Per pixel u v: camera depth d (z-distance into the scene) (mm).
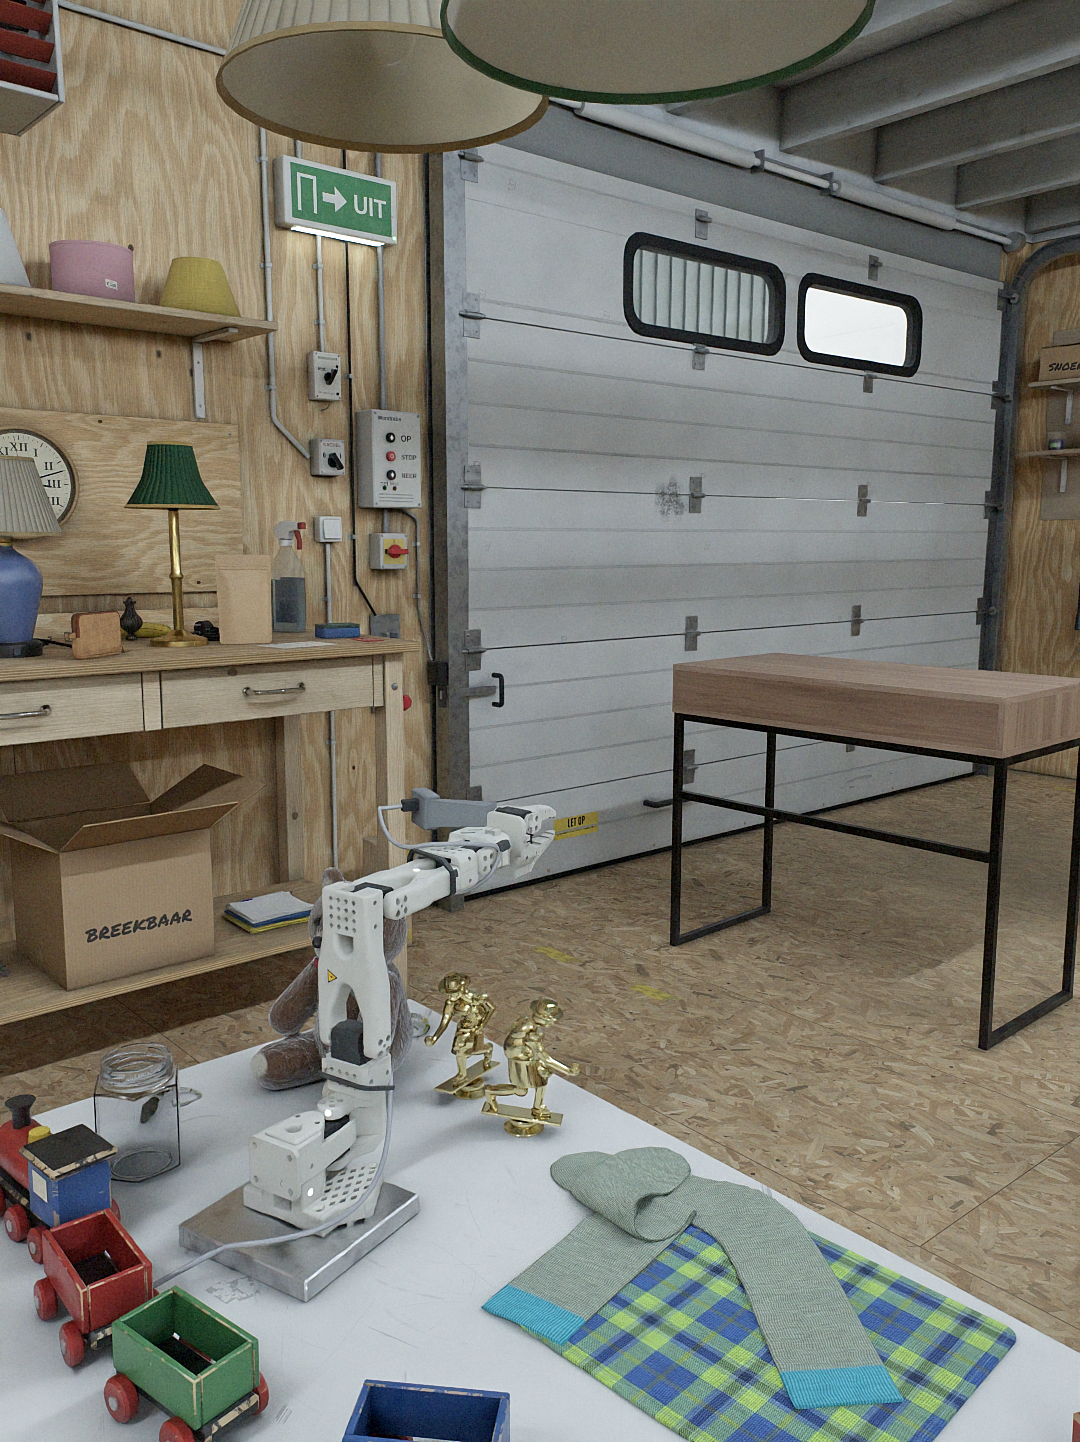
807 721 2825
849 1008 2812
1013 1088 2412
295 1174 906
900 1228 1924
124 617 2690
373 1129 1002
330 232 3054
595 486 3759
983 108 4234
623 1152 1062
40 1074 2469
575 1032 2669
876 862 4077
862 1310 853
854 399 4598
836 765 4819
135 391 2820
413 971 3042
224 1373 721
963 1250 1868
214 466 2956
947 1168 2106
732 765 4381
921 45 3767
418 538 3380
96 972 2424
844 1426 744
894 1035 2662
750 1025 2711
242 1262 895
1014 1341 824
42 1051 2578
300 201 2981
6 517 2230
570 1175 1027
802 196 4319
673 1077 2449
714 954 3170
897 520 4891
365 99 1205
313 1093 1184
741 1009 2802
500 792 3653
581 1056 2546
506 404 3486
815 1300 859
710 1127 2244
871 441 4705
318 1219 911
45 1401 770
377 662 2684
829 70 4011
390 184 3143
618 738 3968
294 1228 925
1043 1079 2453
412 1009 1393
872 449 4715
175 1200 996
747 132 4089
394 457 3201
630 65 976
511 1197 999
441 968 3063
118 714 2304
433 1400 697
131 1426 748
